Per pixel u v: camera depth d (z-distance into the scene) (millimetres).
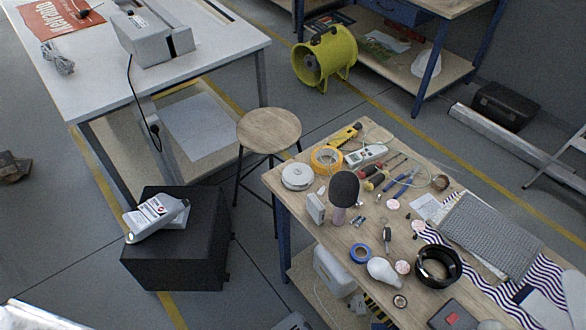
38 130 2672
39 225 2133
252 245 2031
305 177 1156
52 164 2449
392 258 1009
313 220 1094
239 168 1927
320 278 1715
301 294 1846
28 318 904
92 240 2063
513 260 974
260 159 2458
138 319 1773
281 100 2871
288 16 3777
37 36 1823
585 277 963
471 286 955
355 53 2850
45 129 2679
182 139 2336
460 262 939
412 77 2755
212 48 1734
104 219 2155
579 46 2284
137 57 1570
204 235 1633
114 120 2469
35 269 1951
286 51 3338
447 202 1107
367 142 1308
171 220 1609
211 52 1711
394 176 1203
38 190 2304
